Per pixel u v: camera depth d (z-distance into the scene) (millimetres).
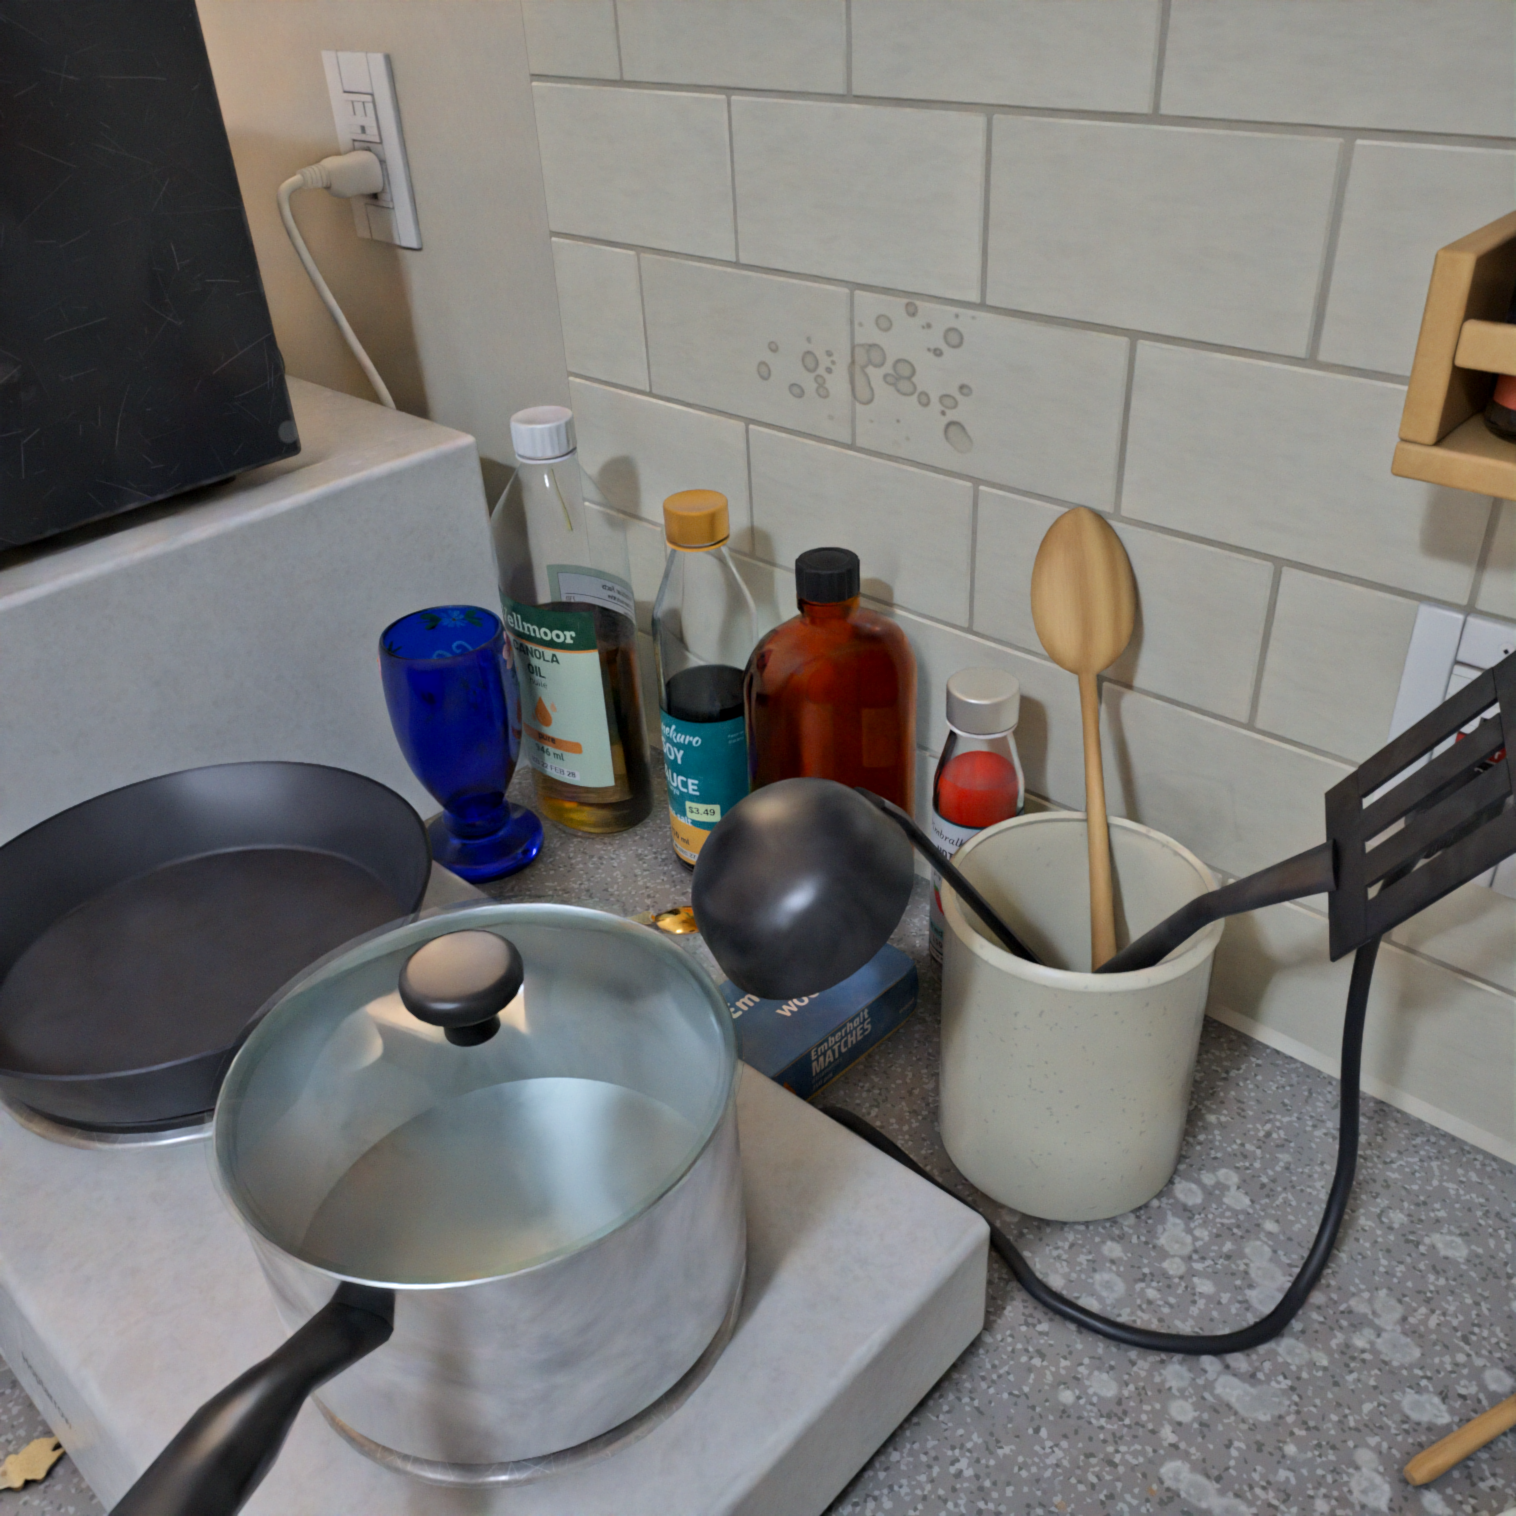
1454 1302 550
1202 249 532
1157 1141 575
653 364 779
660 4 665
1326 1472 495
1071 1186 576
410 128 851
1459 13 441
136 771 769
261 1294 493
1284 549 562
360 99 862
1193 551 591
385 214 899
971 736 634
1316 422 530
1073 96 542
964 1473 501
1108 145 540
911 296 638
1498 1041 591
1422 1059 621
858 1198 515
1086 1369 533
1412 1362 529
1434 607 525
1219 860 652
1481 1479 490
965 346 627
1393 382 506
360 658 853
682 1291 424
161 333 722
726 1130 431
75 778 744
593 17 698
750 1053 638
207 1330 481
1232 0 486
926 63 580
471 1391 400
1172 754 645
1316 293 510
